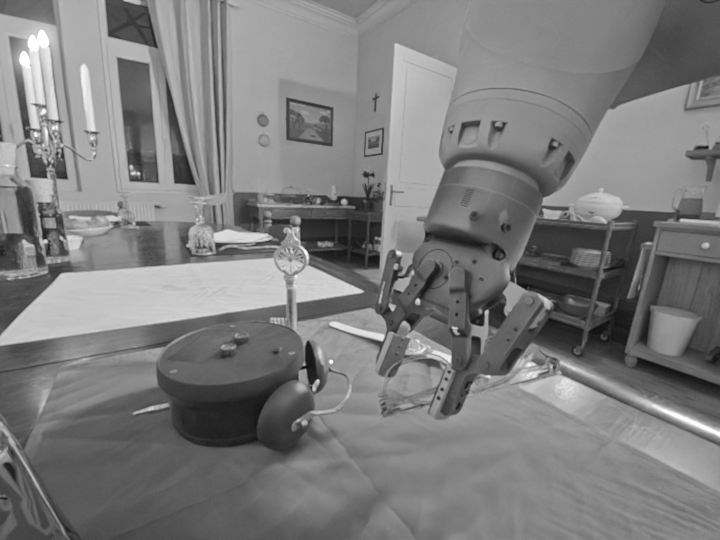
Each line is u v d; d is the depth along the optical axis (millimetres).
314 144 4551
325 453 233
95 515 178
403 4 3704
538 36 181
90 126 1071
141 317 465
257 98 3996
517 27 187
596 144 2287
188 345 270
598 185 2304
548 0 177
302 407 229
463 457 235
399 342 262
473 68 209
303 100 4324
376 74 4295
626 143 2139
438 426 267
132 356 355
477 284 214
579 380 348
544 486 212
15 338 380
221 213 3890
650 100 2007
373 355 385
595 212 2018
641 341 2012
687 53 238
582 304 2213
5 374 307
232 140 3945
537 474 222
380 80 4238
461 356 208
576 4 173
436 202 228
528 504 198
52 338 387
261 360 249
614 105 285
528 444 250
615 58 183
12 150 601
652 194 2052
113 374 318
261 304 544
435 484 211
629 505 199
